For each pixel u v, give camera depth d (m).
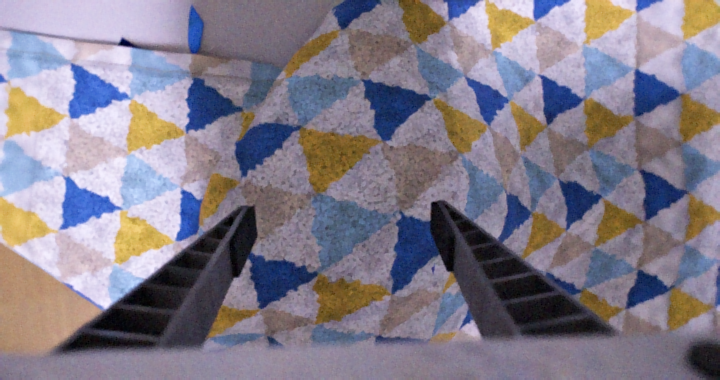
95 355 0.058
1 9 0.229
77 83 0.233
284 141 0.187
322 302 0.187
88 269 0.245
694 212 0.271
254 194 0.189
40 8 0.230
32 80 0.231
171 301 0.112
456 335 0.248
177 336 0.097
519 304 0.104
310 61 0.202
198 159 0.244
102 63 0.232
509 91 0.239
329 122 0.186
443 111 0.198
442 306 0.210
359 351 0.058
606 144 0.264
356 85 0.193
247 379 0.053
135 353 0.058
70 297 0.557
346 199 0.177
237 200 0.192
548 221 0.236
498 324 0.101
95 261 0.244
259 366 0.055
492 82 0.233
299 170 0.184
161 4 0.236
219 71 0.232
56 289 0.554
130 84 0.233
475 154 0.198
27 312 0.556
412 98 0.194
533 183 0.233
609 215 0.259
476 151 0.200
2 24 0.230
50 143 0.236
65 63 0.231
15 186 0.236
